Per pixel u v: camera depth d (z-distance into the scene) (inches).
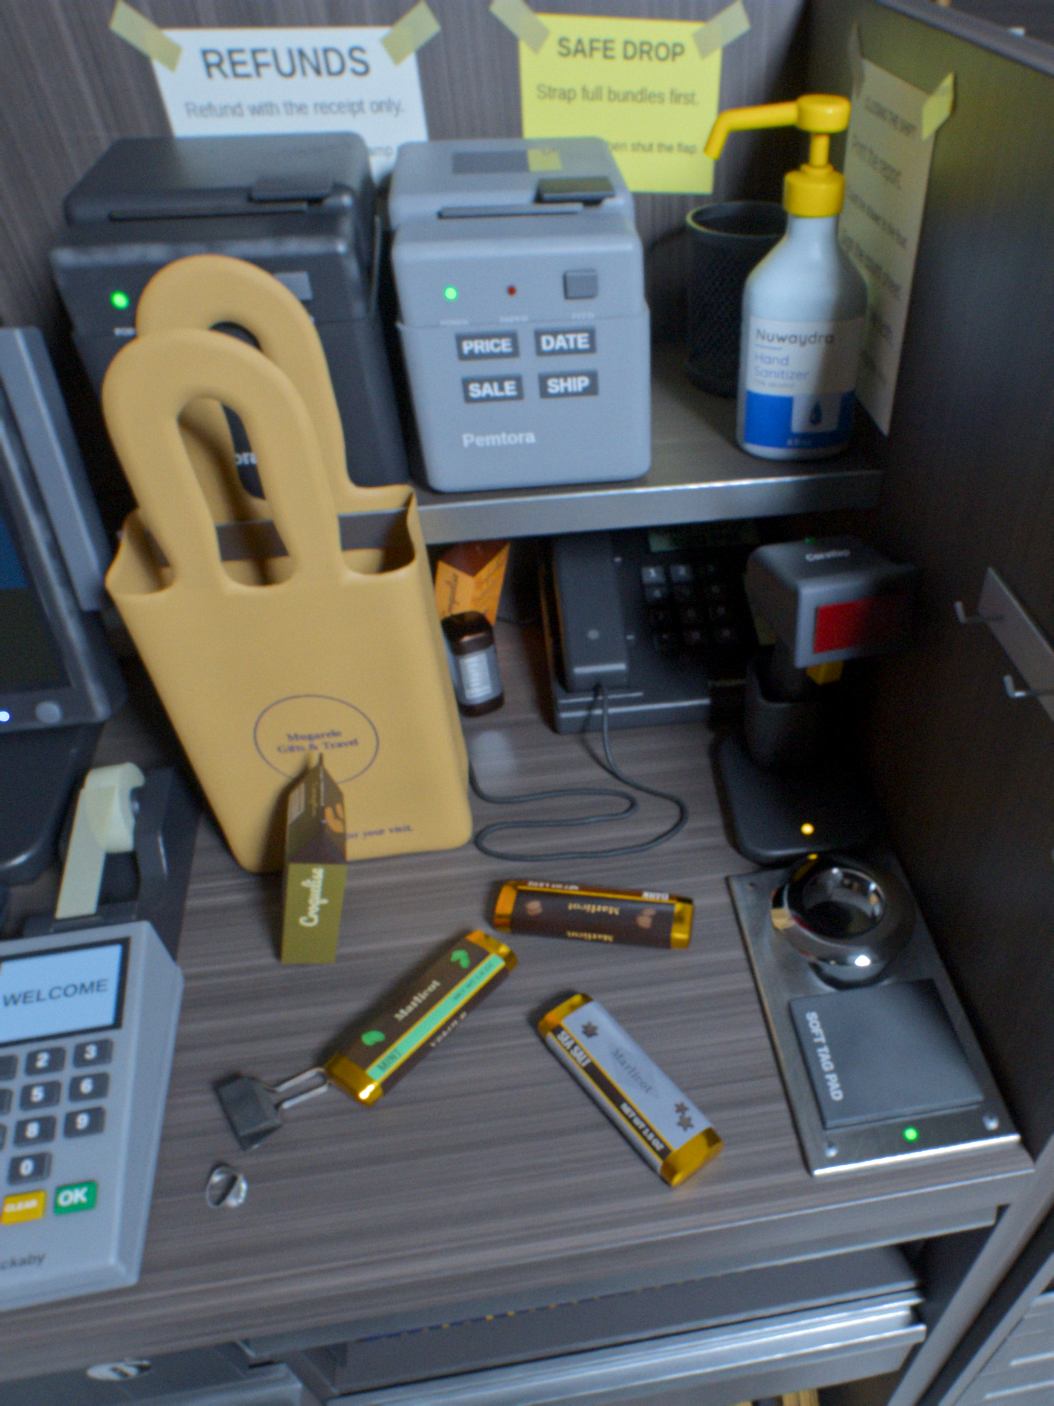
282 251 18.12
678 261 27.39
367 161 22.33
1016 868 18.78
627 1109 19.49
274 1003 21.92
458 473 21.59
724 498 22.67
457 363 19.93
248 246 17.99
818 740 25.71
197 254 17.89
